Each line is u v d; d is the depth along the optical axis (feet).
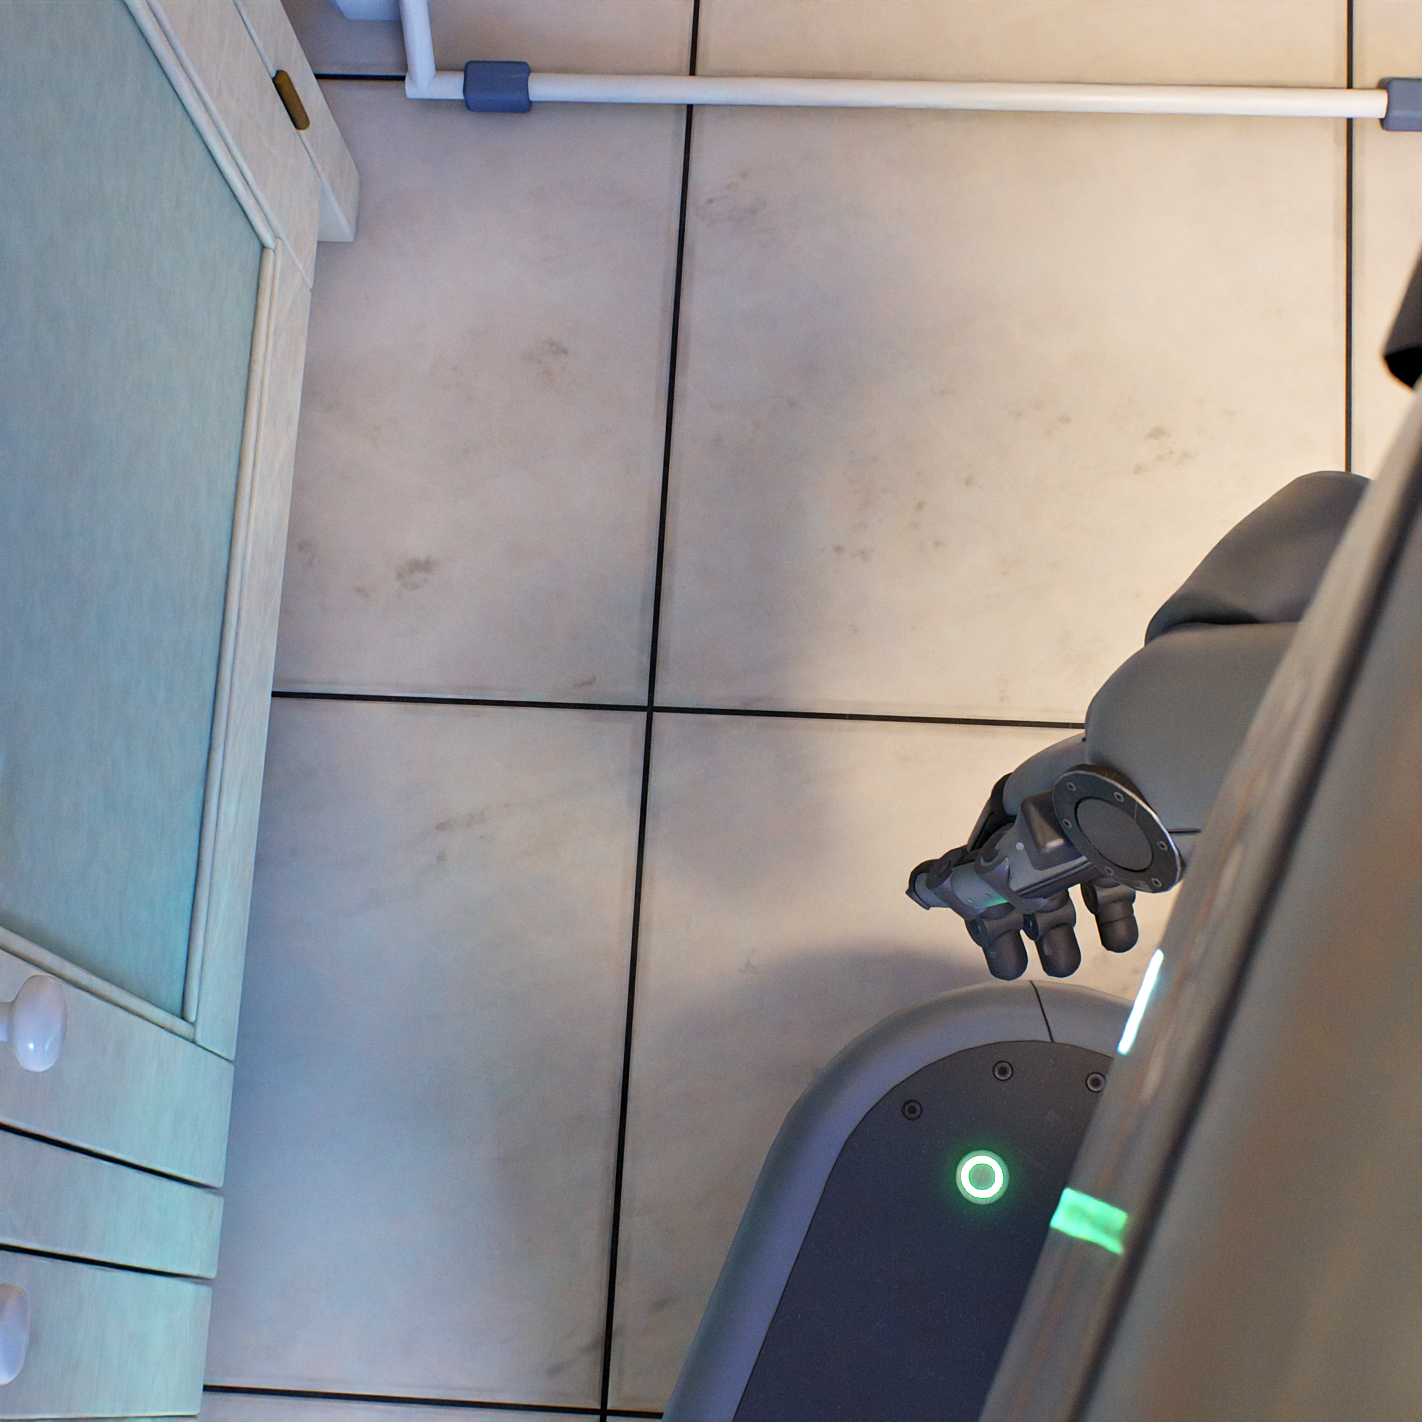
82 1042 3.536
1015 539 4.721
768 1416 3.597
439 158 4.972
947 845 4.601
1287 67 4.896
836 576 4.728
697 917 4.602
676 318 4.869
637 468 4.801
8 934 3.263
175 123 3.879
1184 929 0.839
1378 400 4.734
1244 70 4.901
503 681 4.725
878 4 4.983
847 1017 4.543
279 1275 4.508
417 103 5.001
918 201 4.884
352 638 4.763
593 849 4.643
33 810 3.389
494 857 4.652
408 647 4.752
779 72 4.964
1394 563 0.549
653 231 4.907
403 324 4.898
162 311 3.853
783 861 4.614
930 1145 3.666
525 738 4.698
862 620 4.705
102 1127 3.636
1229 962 0.533
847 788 4.637
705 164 4.931
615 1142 4.523
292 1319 4.490
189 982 4.100
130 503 3.739
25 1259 3.346
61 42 3.380
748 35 4.986
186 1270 4.083
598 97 4.926
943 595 4.706
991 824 3.151
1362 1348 0.423
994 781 4.621
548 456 4.818
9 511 3.260
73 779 3.541
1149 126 4.887
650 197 4.924
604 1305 4.461
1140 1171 0.543
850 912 4.585
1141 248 4.832
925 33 4.962
